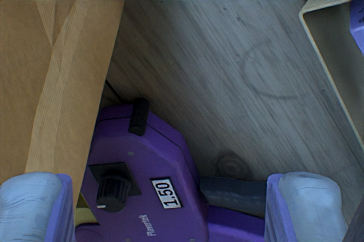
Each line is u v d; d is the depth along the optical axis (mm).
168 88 685
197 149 733
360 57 638
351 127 695
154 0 624
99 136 684
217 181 735
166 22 638
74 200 440
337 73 617
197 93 686
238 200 730
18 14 440
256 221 771
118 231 766
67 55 467
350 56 634
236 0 617
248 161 737
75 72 469
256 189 733
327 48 604
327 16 603
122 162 698
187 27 639
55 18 466
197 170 745
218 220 760
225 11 625
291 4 614
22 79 428
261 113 694
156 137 691
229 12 625
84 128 463
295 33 632
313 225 166
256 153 729
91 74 482
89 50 486
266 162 735
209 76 672
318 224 167
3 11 431
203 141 725
